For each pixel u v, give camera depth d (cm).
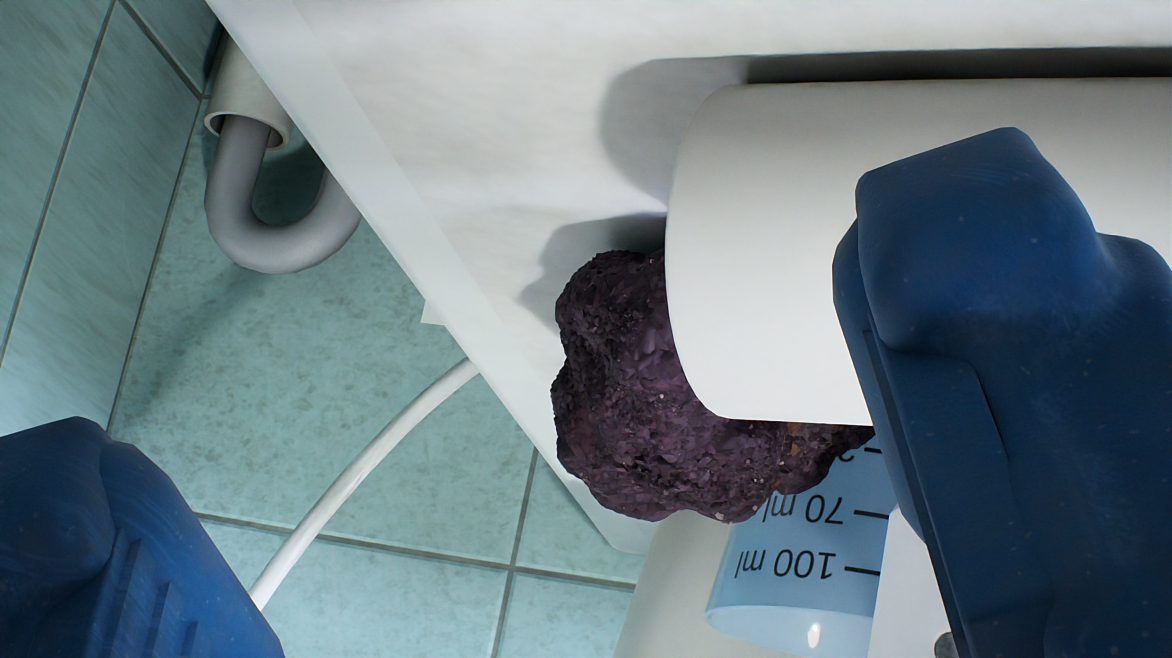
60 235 71.4
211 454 75.7
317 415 75.4
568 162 31.7
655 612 48.2
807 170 24.3
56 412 72.6
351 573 72.6
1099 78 24.1
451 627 71.0
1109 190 22.2
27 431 13.2
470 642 70.6
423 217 35.8
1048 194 11.0
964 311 11.2
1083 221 11.0
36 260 69.7
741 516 34.3
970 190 11.2
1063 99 23.5
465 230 35.9
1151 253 11.7
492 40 27.7
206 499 75.0
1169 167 22.0
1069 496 9.9
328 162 34.1
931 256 11.1
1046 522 9.8
